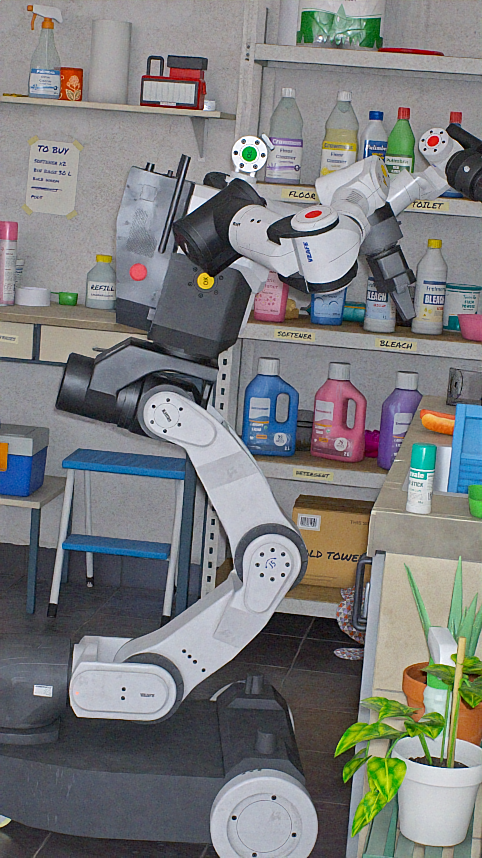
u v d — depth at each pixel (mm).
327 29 4514
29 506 4770
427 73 4798
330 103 4881
